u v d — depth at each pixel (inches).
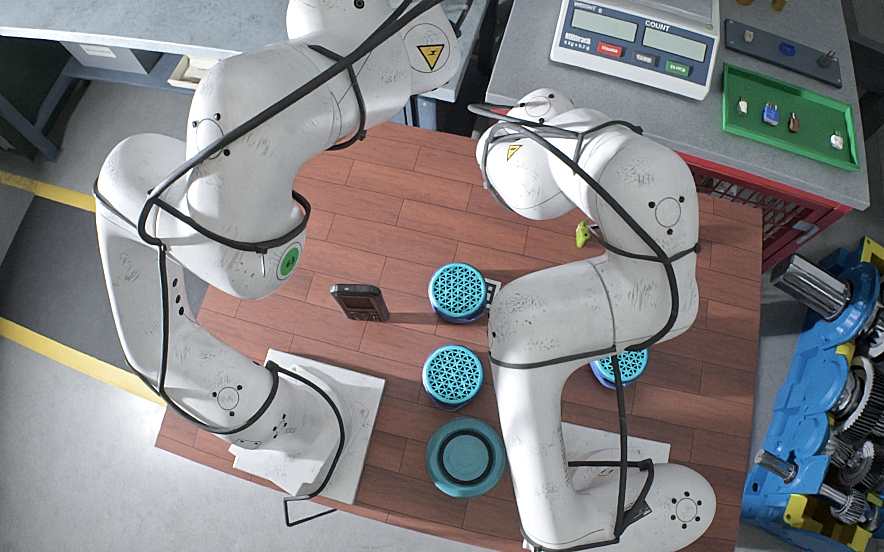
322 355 29.98
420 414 28.92
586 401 29.18
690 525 16.35
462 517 27.07
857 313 51.77
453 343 30.28
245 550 56.29
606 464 19.64
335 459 25.49
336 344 30.21
